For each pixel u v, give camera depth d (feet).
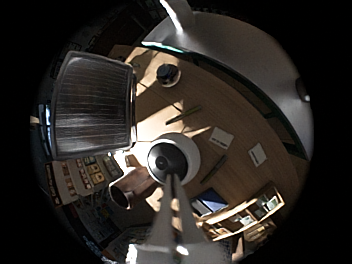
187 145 0.628
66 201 1.908
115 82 0.864
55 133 0.380
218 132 0.817
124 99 0.990
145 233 4.053
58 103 0.385
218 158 0.839
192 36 0.713
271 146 0.577
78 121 0.582
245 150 0.714
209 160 0.879
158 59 1.035
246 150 0.710
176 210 1.102
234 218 0.696
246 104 0.675
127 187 0.728
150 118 1.144
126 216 7.642
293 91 0.314
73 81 0.466
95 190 3.689
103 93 0.769
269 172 0.580
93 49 3.202
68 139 0.501
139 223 6.634
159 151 0.630
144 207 5.707
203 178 0.916
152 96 1.112
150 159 0.669
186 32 0.731
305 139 0.276
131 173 0.937
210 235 0.827
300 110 0.297
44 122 4.770
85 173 3.556
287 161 0.461
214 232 0.802
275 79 0.416
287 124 0.453
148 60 1.109
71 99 0.494
